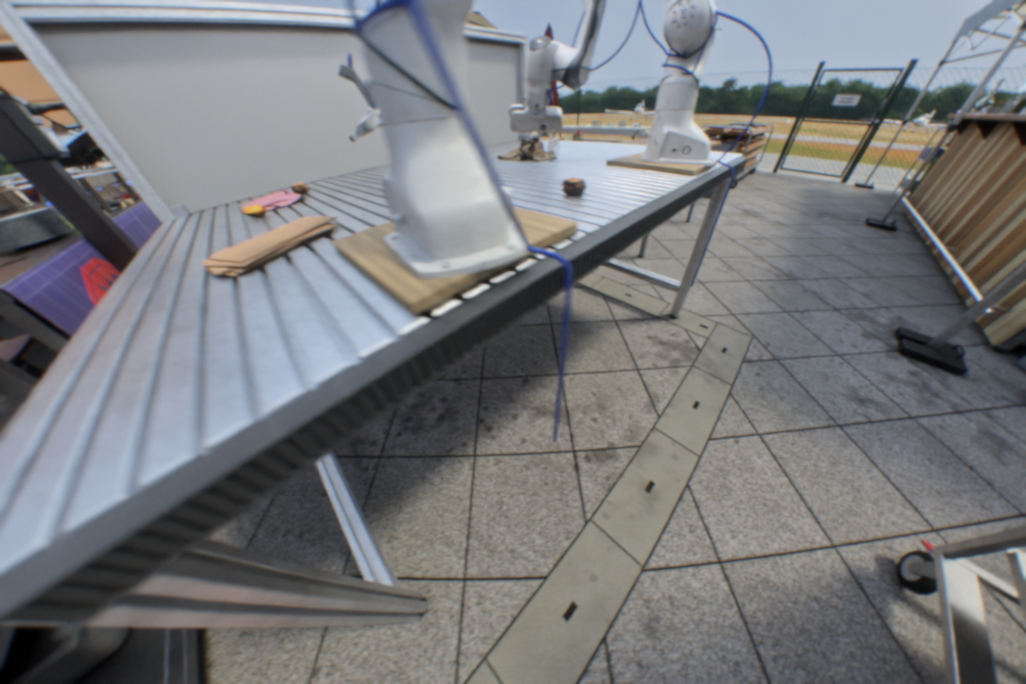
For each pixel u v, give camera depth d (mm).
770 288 1821
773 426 1047
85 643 480
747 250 2300
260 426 179
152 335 272
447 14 224
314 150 1026
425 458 1056
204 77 733
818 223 2794
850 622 601
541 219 408
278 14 761
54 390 213
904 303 1610
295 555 808
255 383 223
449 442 1106
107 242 926
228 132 828
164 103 700
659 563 753
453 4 222
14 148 693
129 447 165
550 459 1028
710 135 3929
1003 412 976
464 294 288
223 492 161
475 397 1273
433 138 278
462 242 287
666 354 1402
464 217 276
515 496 933
